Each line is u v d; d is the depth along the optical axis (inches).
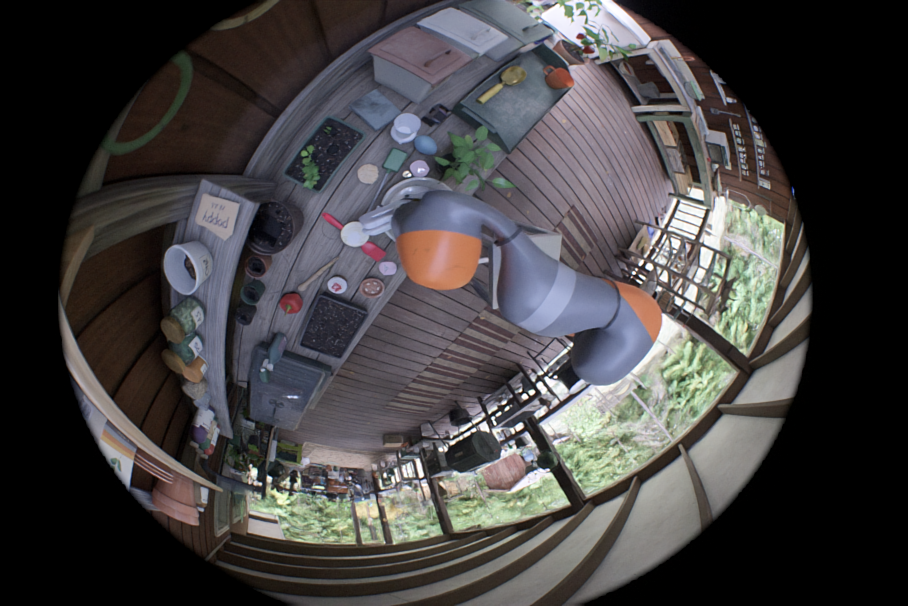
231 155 11.19
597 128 49.87
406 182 21.69
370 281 29.92
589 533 20.25
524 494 453.17
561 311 10.81
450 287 12.66
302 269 26.68
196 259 8.42
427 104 18.80
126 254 4.27
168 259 7.44
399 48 9.09
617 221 75.09
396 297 70.75
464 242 11.49
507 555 26.93
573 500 51.30
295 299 26.49
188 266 8.90
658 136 45.10
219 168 10.86
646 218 78.63
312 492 142.71
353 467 161.97
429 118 18.35
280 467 97.18
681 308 55.30
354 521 142.49
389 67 11.53
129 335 5.58
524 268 10.97
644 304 10.05
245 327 28.48
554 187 62.08
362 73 14.31
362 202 24.27
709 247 40.36
